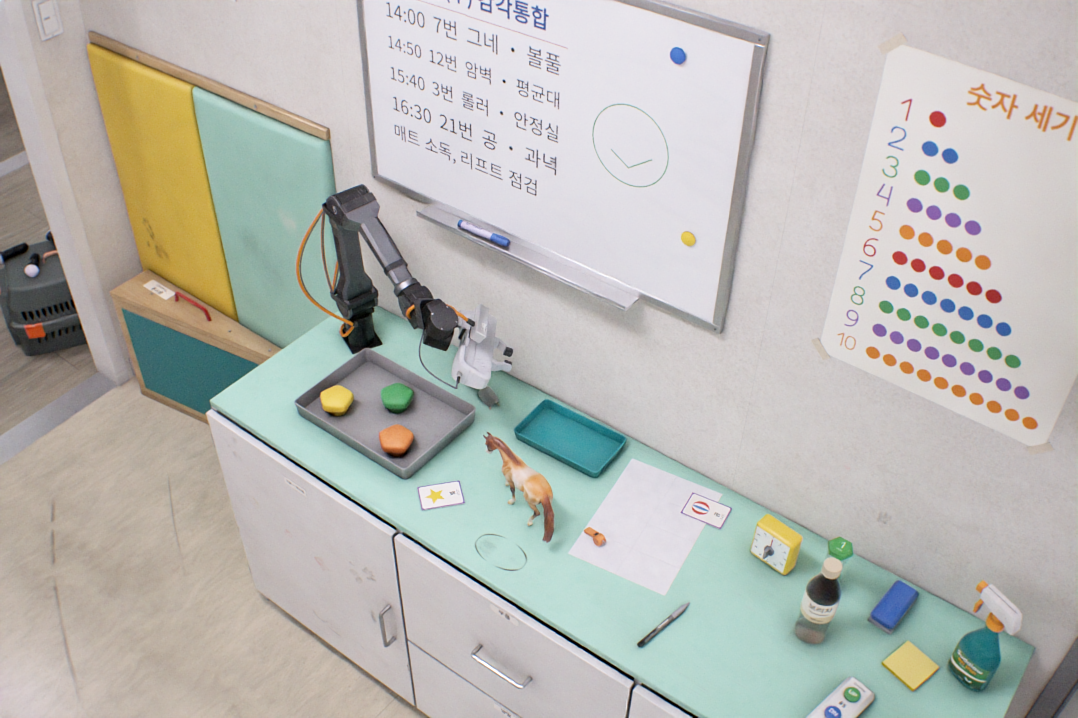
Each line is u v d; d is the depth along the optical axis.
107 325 3.335
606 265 2.055
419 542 2.139
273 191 2.590
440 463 2.230
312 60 2.285
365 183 2.406
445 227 2.210
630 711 1.899
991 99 1.420
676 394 2.148
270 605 2.840
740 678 1.848
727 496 2.178
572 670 1.948
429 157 2.203
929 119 1.495
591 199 1.984
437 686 2.388
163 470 3.205
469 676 2.247
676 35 1.672
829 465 1.991
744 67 1.628
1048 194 1.441
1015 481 1.741
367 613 2.404
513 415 2.346
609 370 2.236
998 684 1.838
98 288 3.242
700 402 2.118
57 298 3.473
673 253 1.931
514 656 2.062
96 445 3.276
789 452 2.039
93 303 3.250
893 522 1.967
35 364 3.562
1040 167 1.427
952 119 1.472
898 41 1.459
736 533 2.103
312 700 2.622
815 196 1.691
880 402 1.834
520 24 1.857
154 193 2.984
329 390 2.317
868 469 1.935
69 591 2.844
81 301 3.300
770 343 1.920
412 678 2.472
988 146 1.460
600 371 2.256
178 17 2.511
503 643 2.060
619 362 2.203
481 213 2.198
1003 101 1.410
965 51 1.407
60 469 3.192
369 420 2.317
